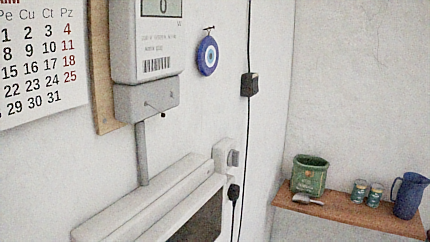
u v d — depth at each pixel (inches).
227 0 25.85
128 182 18.08
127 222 15.21
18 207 11.07
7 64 9.23
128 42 13.04
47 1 10.17
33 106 10.67
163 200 17.65
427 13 38.40
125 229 14.69
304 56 52.20
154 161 20.26
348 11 45.47
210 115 26.82
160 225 16.85
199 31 22.55
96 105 14.11
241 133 35.01
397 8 40.76
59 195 13.26
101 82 14.07
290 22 48.54
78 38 12.13
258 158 43.57
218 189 22.02
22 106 10.18
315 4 48.15
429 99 41.98
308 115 55.06
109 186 16.55
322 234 60.33
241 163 36.95
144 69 14.03
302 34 51.14
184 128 23.15
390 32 42.66
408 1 39.42
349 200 51.99
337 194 54.36
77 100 12.80
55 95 11.62
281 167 61.39
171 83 16.97
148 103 15.41
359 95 48.84
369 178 51.69
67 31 11.49
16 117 9.99
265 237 61.83
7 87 9.41
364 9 43.87
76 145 13.92
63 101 12.07
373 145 49.75
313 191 52.60
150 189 18.41
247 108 35.40
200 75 23.94
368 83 47.36
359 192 50.00
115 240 13.99
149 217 16.51
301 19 50.36
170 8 14.85
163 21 14.58
